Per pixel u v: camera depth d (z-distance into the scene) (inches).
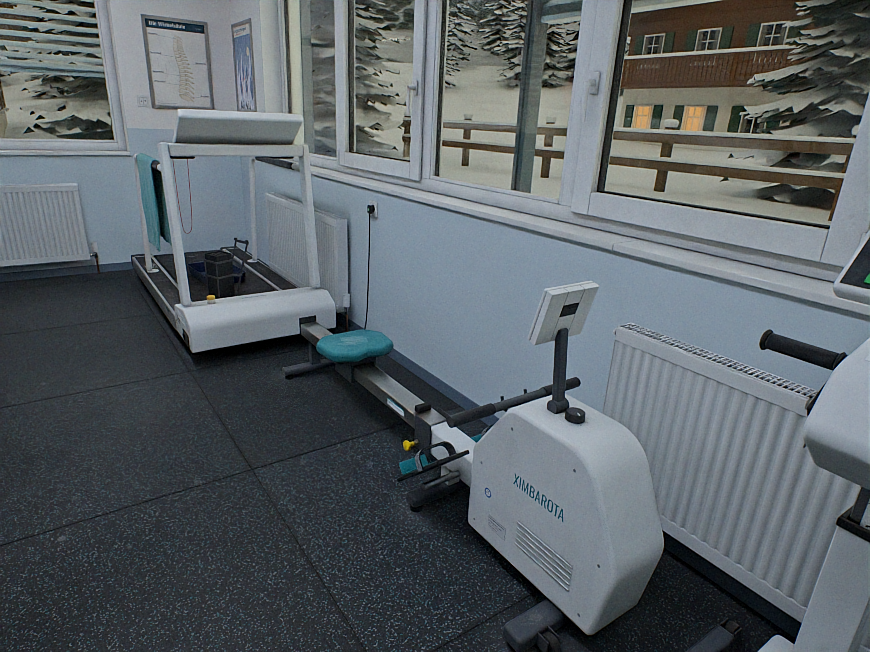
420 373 114.61
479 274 93.85
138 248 181.12
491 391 96.38
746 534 58.24
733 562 59.89
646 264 67.20
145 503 75.02
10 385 104.27
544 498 56.62
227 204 192.55
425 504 77.35
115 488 77.67
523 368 88.57
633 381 66.77
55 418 94.12
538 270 82.30
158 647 55.15
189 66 173.21
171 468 82.52
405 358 118.72
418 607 61.02
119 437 89.59
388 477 82.77
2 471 80.11
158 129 173.91
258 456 86.35
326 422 96.74
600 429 55.16
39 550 66.36
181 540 68.90
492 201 95.82
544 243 80.42
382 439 92.43
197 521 72.19
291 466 84.28
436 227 101.90
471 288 96.28
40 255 163.64
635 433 67.78
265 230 181.07
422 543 70.23
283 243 158.10
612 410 70.26
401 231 112.13
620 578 51.17
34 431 90.15
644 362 65.28
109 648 54.82
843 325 51.27
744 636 59.35
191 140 110.83
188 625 57.64
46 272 168.74
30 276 166.78
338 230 128.11
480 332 96.21
